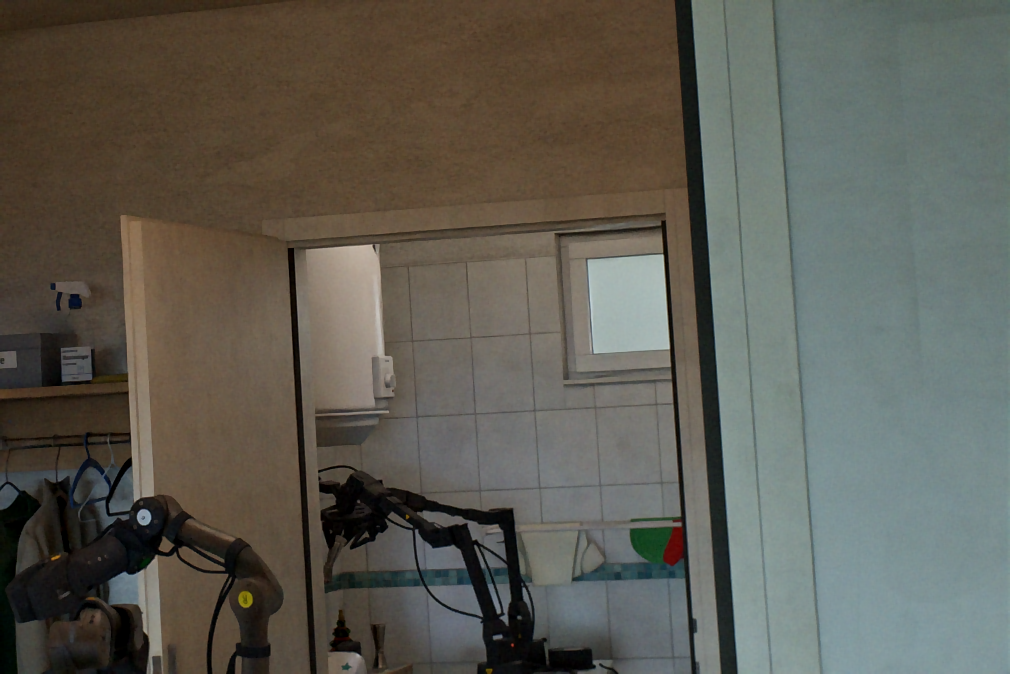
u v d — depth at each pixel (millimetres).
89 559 4241
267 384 6052
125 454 6371
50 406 6442
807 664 1740
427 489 8716
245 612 4184
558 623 8545
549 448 8597
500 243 8708
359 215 6246
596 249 8656
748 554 1758
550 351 8620
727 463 1767
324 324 7546
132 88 6457
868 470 1741
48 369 6235
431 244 8782
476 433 8679
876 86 1758
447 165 6191
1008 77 1731
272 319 6121
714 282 1778
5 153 6552
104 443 6124
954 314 1731
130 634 3714
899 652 1726
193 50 6414
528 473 8613
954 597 1718
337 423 7556
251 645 4190
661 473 8478
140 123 6444
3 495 6485
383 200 6234
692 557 5939
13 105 6555
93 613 3560
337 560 8741
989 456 1717
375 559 8754
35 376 6195
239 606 4189
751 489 1760
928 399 1732
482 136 6169
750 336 1768
